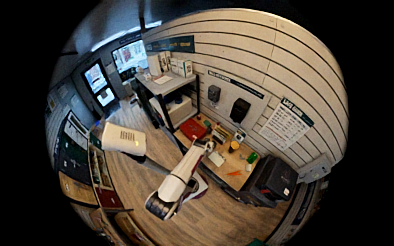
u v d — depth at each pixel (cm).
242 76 56.9
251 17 24.0
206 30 49.8
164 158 171.2
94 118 228.1
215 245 50.0
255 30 29.2
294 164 49.0
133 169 151.0
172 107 98.7
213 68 69.8
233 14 29.0
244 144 93.4
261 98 53.3
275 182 40.1
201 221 92.2
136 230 50.5
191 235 71.0
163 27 72.0
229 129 102.8
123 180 131.2
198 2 63.0
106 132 17.2
